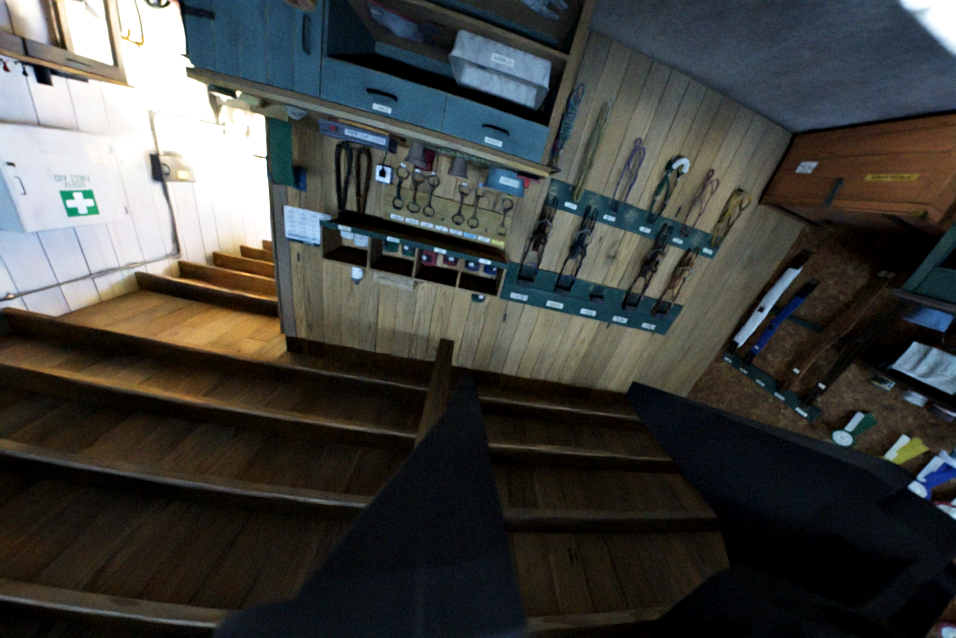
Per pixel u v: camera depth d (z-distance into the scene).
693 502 1.724
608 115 1.413
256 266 2.885
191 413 1.297
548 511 1.277
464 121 1.033
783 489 0.073
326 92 0.948
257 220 3.336
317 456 1.373
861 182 1.206
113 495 0.951
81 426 1.116
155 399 1.239
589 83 1.393
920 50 0.777
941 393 1.129
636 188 1.665
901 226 1.171
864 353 1.426
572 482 1.654
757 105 1.443
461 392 0.077
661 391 0.115
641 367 2.364
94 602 0.621
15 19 1.121
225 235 2.901
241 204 3.030
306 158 1.444
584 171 1.598
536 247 1.763
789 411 1.747
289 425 1.380
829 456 0.065
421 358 2.127
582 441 2.000
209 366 1.626
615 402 2.543
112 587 0.746
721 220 1.752
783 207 1.598
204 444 1.244
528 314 2.021
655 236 1.798
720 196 1.724
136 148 1.869
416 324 1.984
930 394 1.090
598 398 2.497
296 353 2.015
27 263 1.412
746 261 1.964
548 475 1.658
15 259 1.355
